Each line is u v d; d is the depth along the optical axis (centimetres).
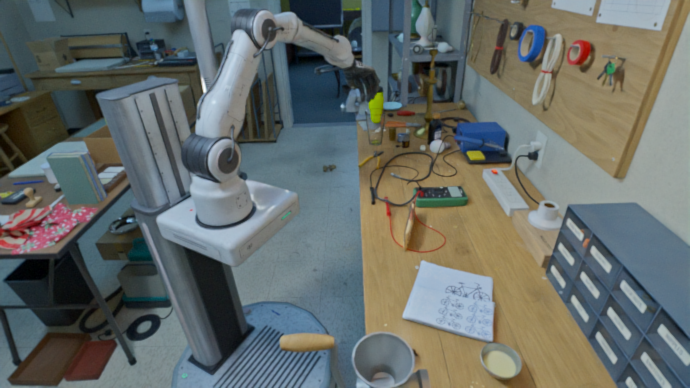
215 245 92.9
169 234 102.2
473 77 192.7
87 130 224.9
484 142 141.8
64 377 163.3
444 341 75.3
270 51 387.1
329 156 363.4
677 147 71.0
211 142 87.8
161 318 194.5
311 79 635.8
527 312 80.9
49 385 162.5
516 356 68.4
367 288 88.9
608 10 84.8
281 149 382.0
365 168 143.6
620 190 87.2
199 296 124.6
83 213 143.3
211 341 135.0
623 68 80.9
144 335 184.7
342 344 178.1
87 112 425.1
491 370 67.5
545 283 88.2
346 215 273.6
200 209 95.2
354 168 339.2
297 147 385.1
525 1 125.8
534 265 93.7
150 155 97.8
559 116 107.4
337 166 343.9
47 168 163.0
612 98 84.7
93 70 328.4
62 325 191.4
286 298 204.9
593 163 97.0
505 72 144.7
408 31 195.5
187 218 101.1
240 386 134.0
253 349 147.4
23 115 306.7
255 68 95.3
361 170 142.2
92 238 258.9
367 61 395.3
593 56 91.0
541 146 123.0
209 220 95.8
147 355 175.9
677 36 69.3
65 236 131.3
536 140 126.6
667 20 68.7
